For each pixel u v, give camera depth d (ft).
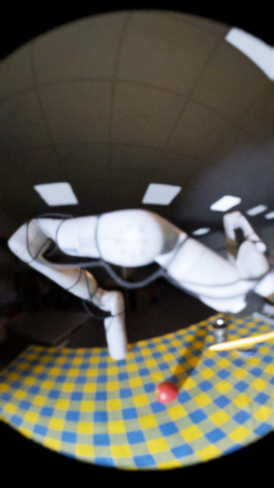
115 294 1.607
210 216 10.943
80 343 2.386
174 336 1.827
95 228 0.497
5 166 2.560
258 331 1.204
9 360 1.870
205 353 1.200
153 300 12.705
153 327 6.562
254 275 0.354
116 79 1.405
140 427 0.303
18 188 3.904
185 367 1.030
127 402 0.589
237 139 2.984
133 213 0.440
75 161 3.655
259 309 0.390
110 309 1.535
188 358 1.187
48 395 0.448
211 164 4.428
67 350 1.376
